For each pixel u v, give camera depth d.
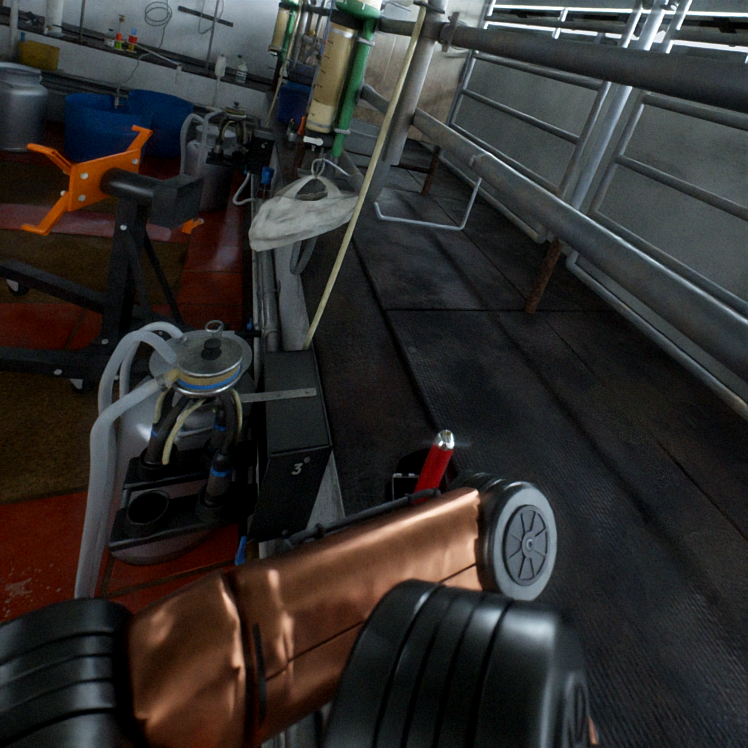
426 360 1.255
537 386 1.316
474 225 2.561
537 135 3.082
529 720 0.147
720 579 0.910
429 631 0.179
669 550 0.934
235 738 0.234
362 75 1.370
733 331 0.382
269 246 1.239
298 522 0.969
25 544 1.157
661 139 2.210
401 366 1.221
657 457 1.199
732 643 0.795
